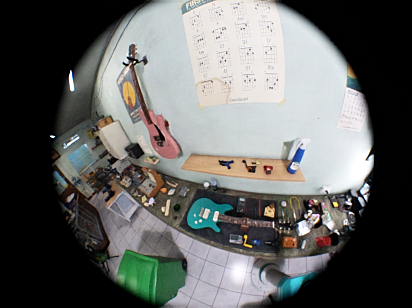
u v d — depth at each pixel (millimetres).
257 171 514
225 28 222
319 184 522
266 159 581
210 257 846
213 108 511
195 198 941
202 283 537
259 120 462
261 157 601
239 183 859
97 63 388
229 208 721
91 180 1817
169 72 435
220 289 454
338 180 404
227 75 375
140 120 790
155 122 572
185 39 291
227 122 537
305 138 312
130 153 1099
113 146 923
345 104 174
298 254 292
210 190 1006
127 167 1771
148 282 229
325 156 388
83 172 1605
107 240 758
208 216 701
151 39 294
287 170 459
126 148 1054
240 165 587
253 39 227
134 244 923
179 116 620
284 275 272
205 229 653
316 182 526
